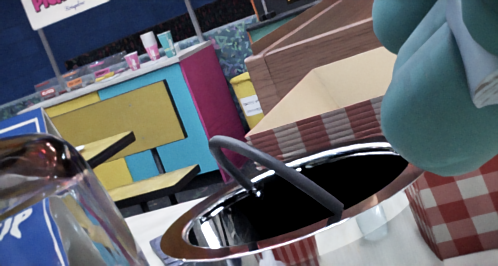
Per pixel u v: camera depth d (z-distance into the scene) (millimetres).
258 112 5074
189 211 261
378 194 207
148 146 3667
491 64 99
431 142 113
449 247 324
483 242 320
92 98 5265
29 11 5813
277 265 207
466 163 115
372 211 208
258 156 213
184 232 240
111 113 3678
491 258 313
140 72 5080
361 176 266
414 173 213
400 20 159
